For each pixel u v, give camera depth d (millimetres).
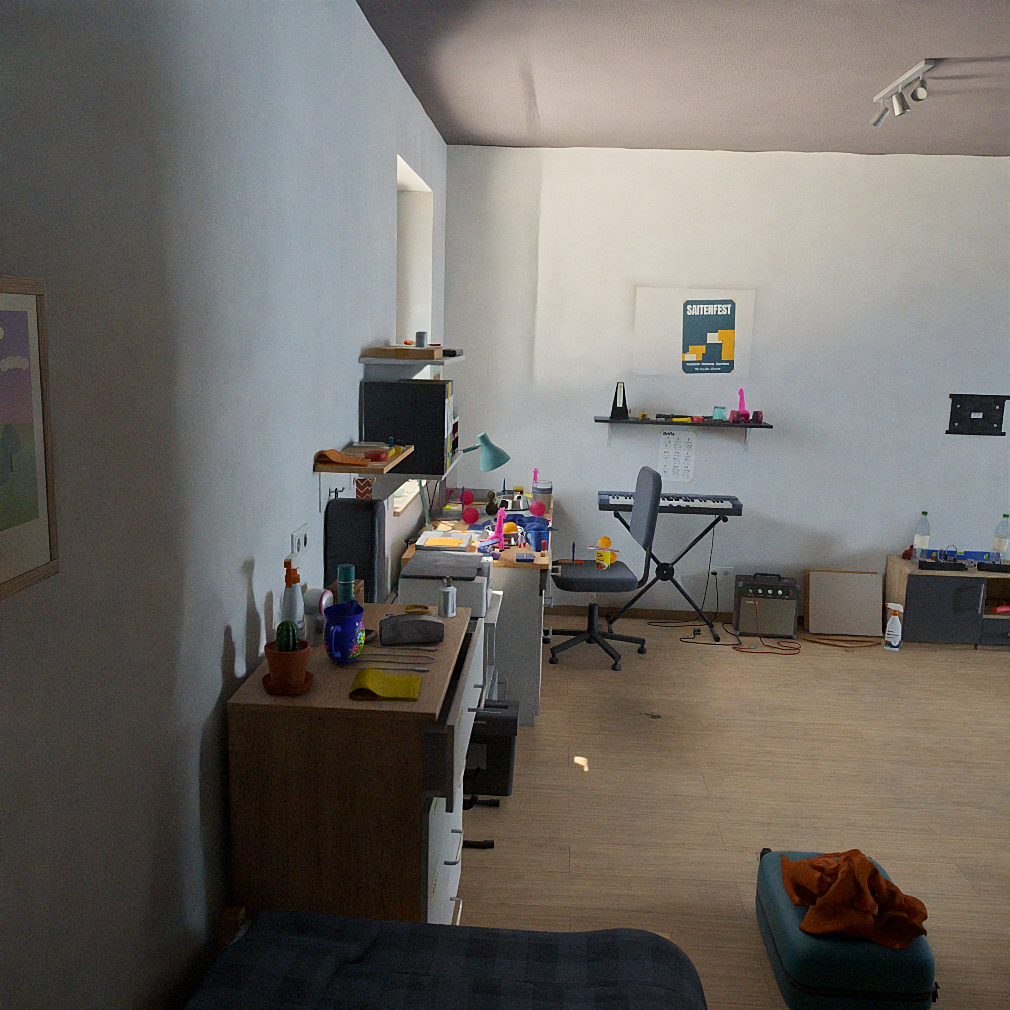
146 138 1622
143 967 1744
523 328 5697
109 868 1591
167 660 1798
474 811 3517
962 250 5480
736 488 5789
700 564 5882
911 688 4889
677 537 5861
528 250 5618
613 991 1773
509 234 5608
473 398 5785
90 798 1515
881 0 2970
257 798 2108
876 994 2429
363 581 2778
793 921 2548
